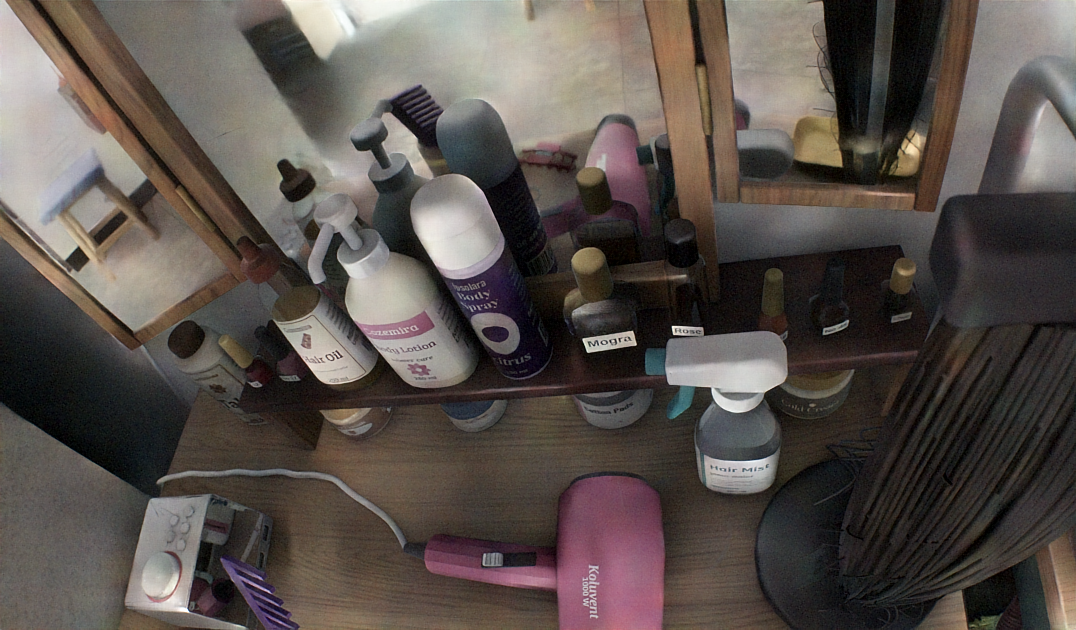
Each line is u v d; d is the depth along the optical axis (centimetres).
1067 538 30.3
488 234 35.2
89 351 73.1
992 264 9.6
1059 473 13.1
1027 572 35.8
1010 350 11.3
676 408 38.9
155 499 53.0
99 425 96.0
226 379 57.7
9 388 88.9
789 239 46.4
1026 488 13.9
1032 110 13.0
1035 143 35.1
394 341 42.3
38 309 65.6
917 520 17.7
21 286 61.6
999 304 10.2
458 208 33.1
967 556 17.9
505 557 44.0
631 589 37.4
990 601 88.5
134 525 66.2
